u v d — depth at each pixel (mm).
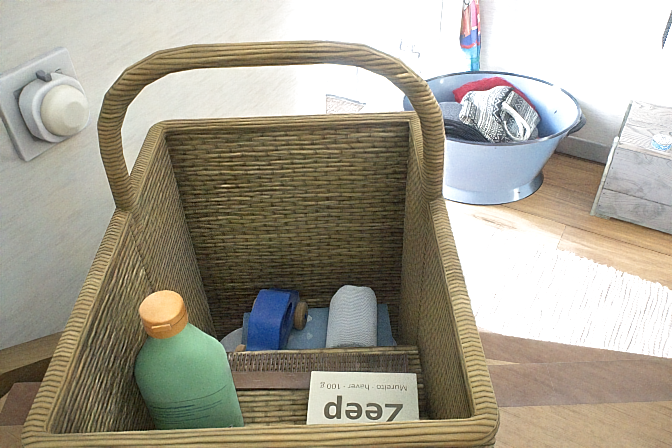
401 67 394
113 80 611
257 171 602
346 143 582
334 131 573
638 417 527
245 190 617
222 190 616
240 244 667
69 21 545
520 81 2141
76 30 555
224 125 566
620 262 1794
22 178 553
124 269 450
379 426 317
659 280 1733
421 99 408
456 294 388
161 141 554
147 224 508
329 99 2620
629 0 1842
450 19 2067
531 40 2068
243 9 759
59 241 613
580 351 819
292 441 313
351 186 617
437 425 316
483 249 1840
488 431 315
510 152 1830
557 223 1939
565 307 1652
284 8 837
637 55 1924
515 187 2002
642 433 515
